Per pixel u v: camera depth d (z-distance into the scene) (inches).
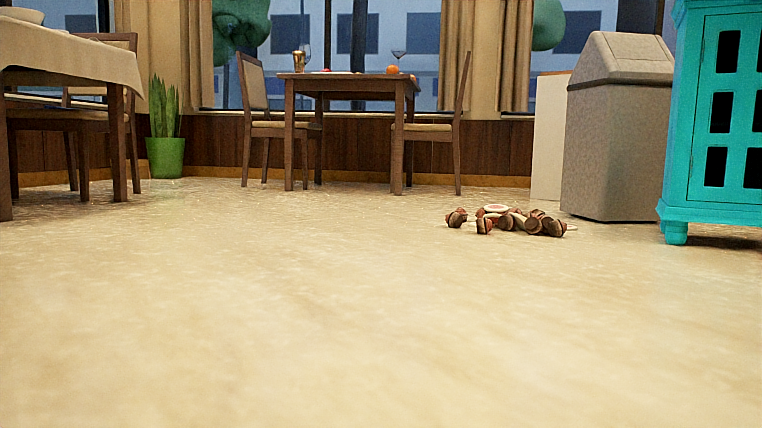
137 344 33.32
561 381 29.49
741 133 67.58
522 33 158.27
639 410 26.42
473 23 162.02
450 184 170.08
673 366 31.89
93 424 23.95
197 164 182.46
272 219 87.44
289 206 105.33
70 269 51.61
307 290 46.29
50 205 98.32
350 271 53.47
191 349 32.73
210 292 44.99
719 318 41.25
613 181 90.11
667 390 28.69
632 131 89.45
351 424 24.47
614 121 88.66
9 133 106.02
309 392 27.49
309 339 34.85
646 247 70.39
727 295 47.89
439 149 169.28
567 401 27.18
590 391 28.36
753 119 67.16
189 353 32.12
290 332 36.04
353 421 24.74
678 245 72.43
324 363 31.13
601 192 90.47
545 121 128.84
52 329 35.55
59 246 62.19
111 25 157.44
